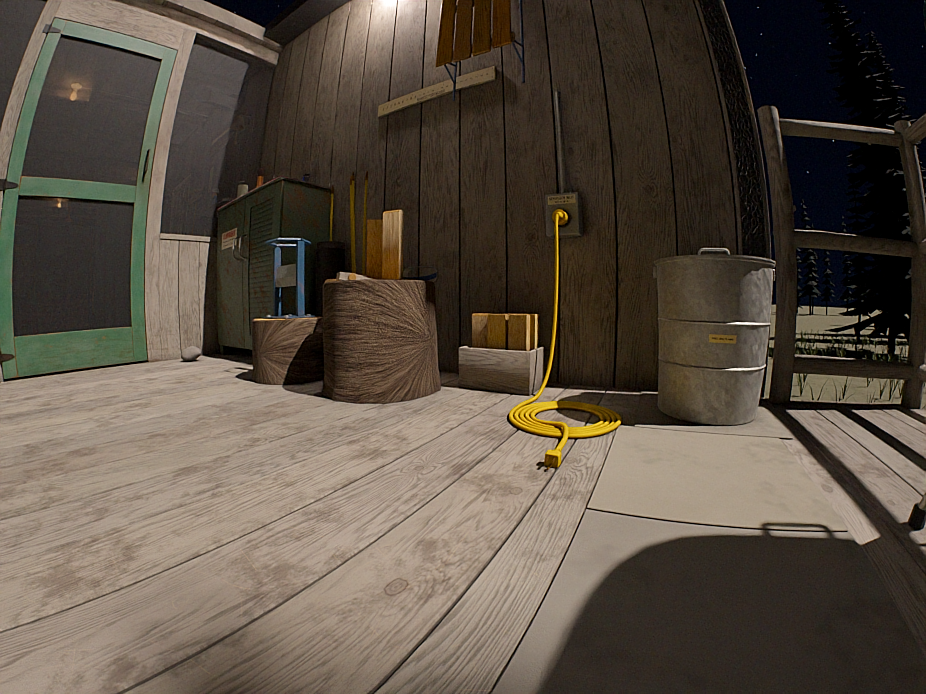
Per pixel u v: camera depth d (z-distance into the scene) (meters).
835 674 0.120
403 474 0.598
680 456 0.609
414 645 0.251
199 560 0.312
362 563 0.360
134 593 0.228
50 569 0.198
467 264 1.468
